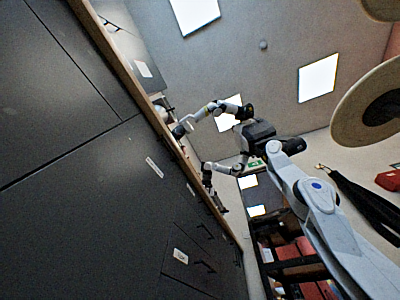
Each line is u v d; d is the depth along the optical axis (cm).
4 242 15.5
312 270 114.9
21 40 23.2
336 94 226.4
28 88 22.0
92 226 24.1
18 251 16.1
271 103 233.2
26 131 20.2
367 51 192.7
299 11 167.8
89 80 33.9
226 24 173.5
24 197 17.9
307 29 177.8
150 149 49.0
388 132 83.6
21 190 17.9
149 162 45.8
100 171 28.8
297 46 188.0
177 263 42.5
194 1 159.3
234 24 173.7
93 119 31.3
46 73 25.2
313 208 39.7
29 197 18.3
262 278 102.3
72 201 22.6
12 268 15.4
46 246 18.3
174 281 38.7
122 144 37.1
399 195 132.3
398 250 105.0
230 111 92.1
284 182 55.8
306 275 125.0
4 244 15.4
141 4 161.9
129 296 26.1
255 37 181.6
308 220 43.7
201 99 227.3
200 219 71.2
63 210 21.2
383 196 136.5
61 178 22.2
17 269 15.7
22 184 18.1
